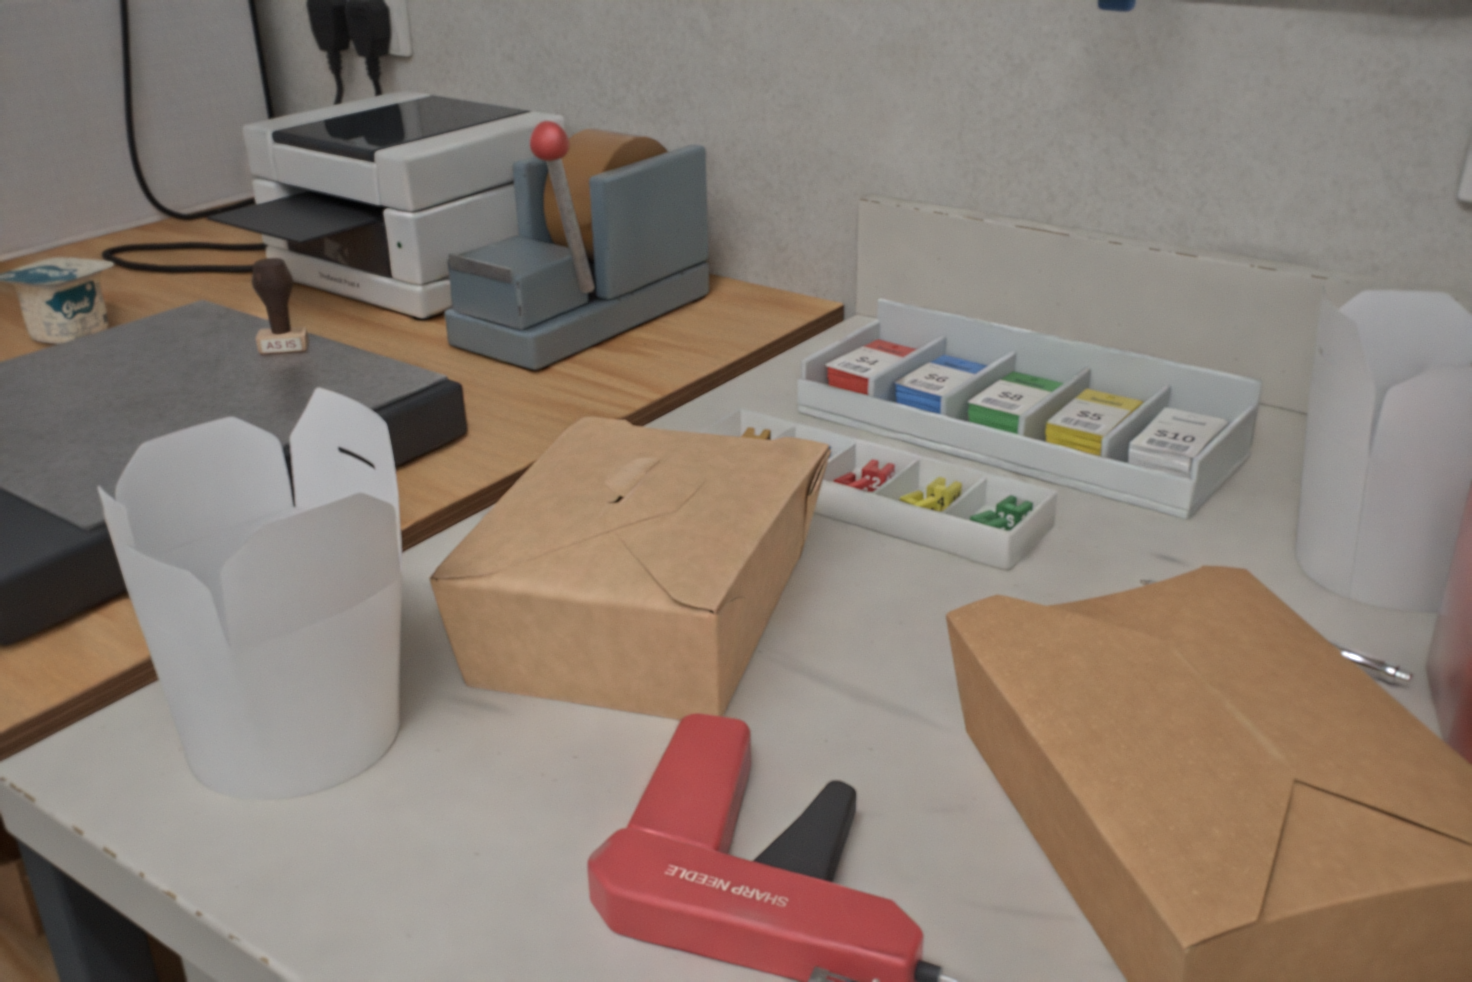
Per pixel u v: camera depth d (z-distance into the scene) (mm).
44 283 1006
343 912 519
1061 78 935
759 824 558
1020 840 548
